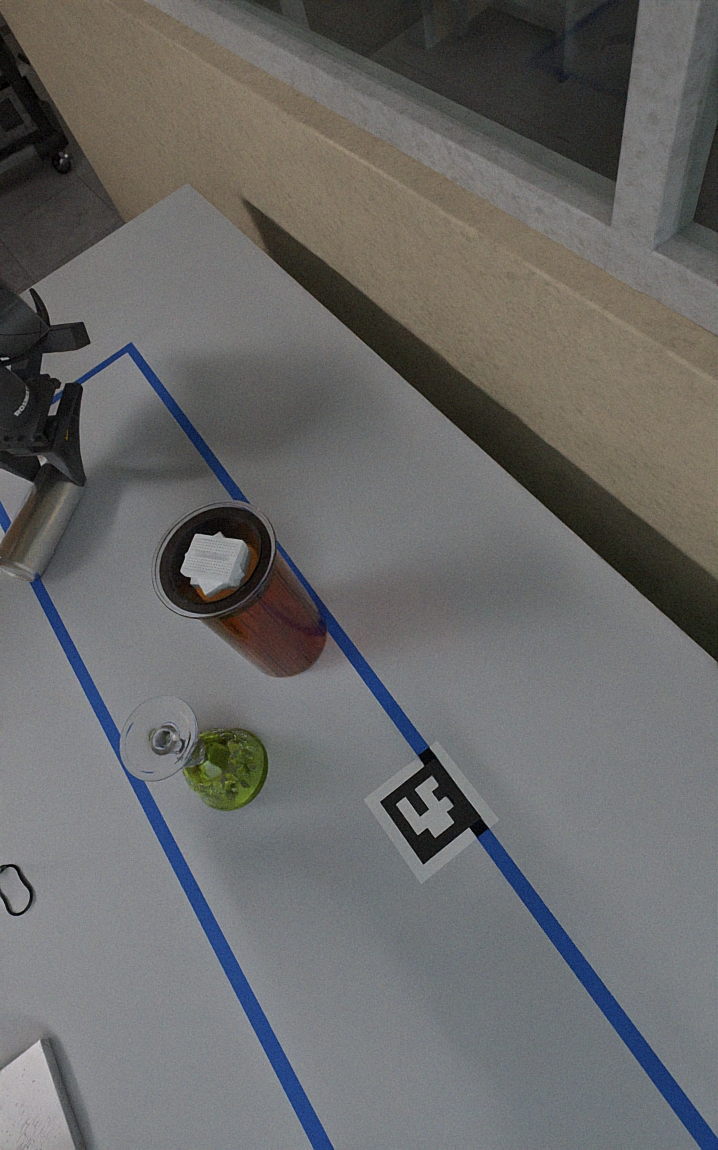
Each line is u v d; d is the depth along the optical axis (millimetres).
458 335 849
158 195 1703
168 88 1133
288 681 688
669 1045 495
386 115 732
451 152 682
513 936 547
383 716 650
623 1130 480
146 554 800
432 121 694
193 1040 566
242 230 1310
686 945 519
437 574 703
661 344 564
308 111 833
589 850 562
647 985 514
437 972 548
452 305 810
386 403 819
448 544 716
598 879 551
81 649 762
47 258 2485
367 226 859
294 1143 519
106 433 904
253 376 889
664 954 520
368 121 769
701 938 519
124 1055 572
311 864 606
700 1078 483
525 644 650
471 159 663
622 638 632
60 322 1032
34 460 837
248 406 868
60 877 652
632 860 552
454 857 582
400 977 552
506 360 790
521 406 834
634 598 646
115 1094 561
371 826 609
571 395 723
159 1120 546
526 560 688
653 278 569
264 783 648
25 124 2547
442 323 863
